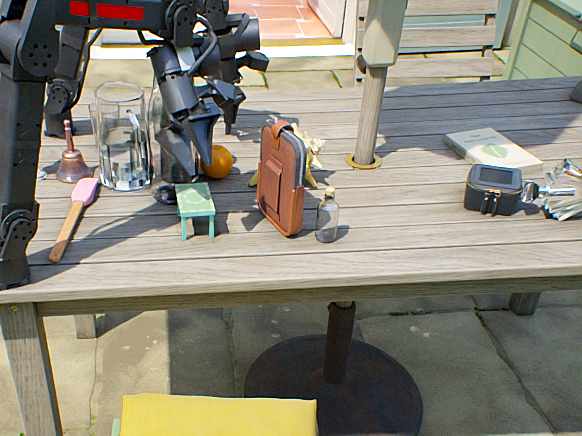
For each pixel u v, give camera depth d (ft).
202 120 3.768
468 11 7.415
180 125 3.852
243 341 7.186
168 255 4.078
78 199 4.464
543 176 4.931
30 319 4.054
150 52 3.792
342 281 3.972
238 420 3.903
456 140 5.244
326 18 15.510
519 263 4.081
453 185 4.824
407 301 7.785
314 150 4.657
